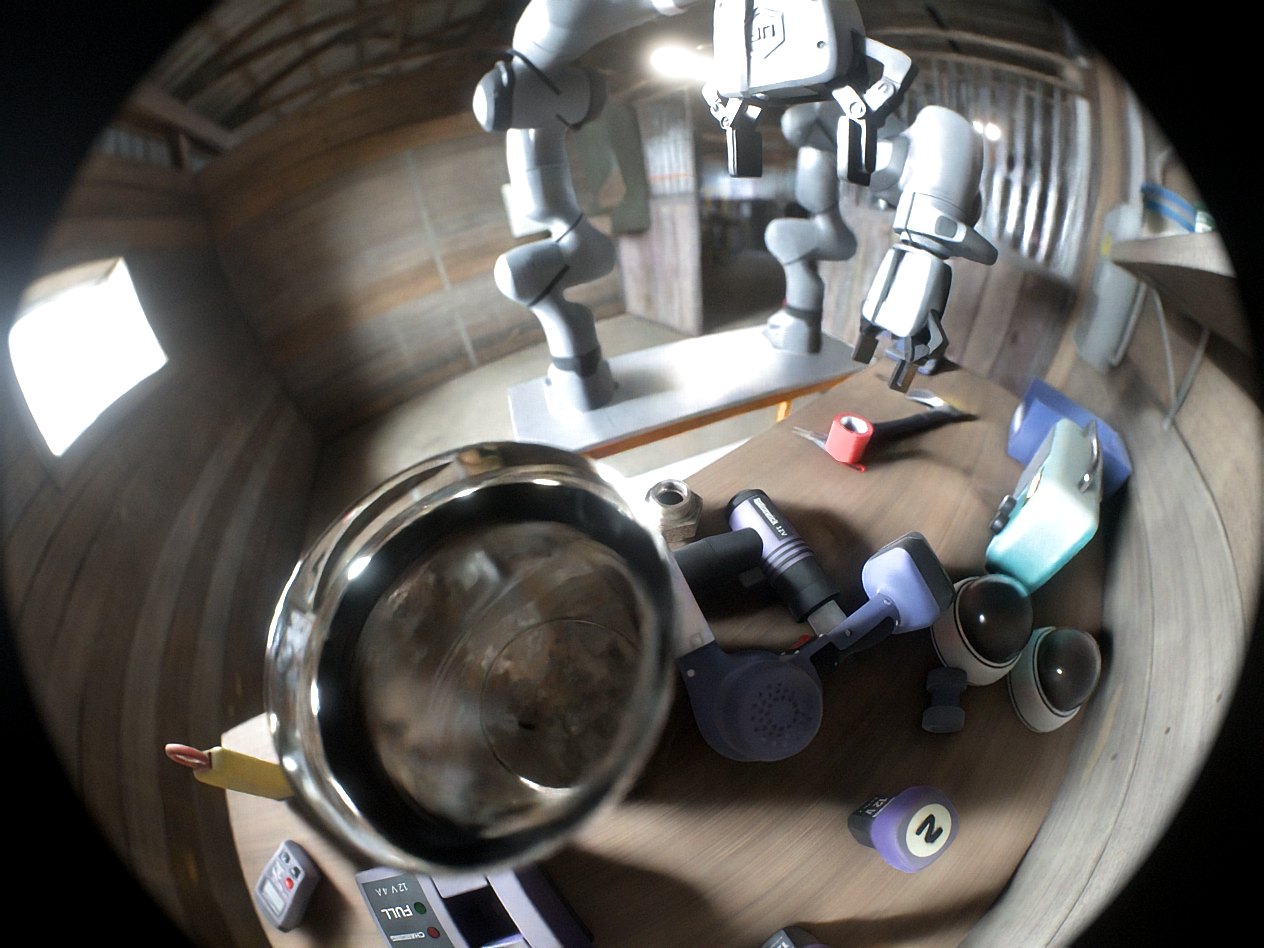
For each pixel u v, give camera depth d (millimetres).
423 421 2448
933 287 248
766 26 79
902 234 262
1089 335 386
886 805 140
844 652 220
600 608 286
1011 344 934
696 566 304
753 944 101
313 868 111
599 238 577
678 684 276
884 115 92
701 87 3843
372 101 1132
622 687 275
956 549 317
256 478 1363
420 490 187
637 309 3433
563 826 67
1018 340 894
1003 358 1000
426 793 107
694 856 169
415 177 1752
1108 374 356
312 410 2274
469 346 2895
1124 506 208
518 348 3198
